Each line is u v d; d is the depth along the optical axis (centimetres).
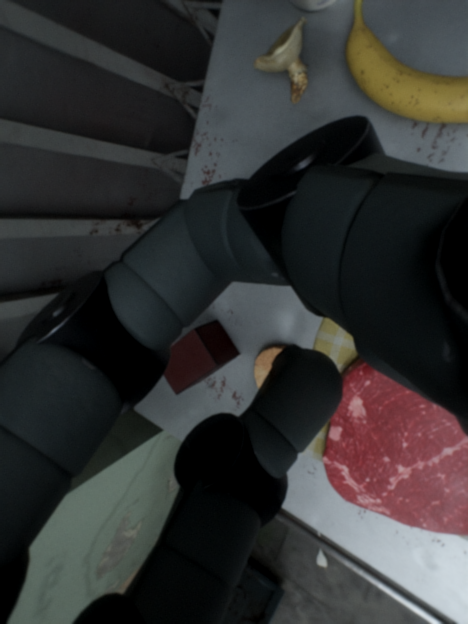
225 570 6.5
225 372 51.1
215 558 6.5
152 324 5.9
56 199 54.7
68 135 49.8
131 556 87.3
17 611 59.2
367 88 35.2
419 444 39.1
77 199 57.5
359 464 42.5
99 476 63.7
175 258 6.0
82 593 74.6
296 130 41.5
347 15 37.4
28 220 49.7
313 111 40.4
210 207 5.6
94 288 5.6
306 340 45.0
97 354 5.6
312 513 48.5
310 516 48.7
